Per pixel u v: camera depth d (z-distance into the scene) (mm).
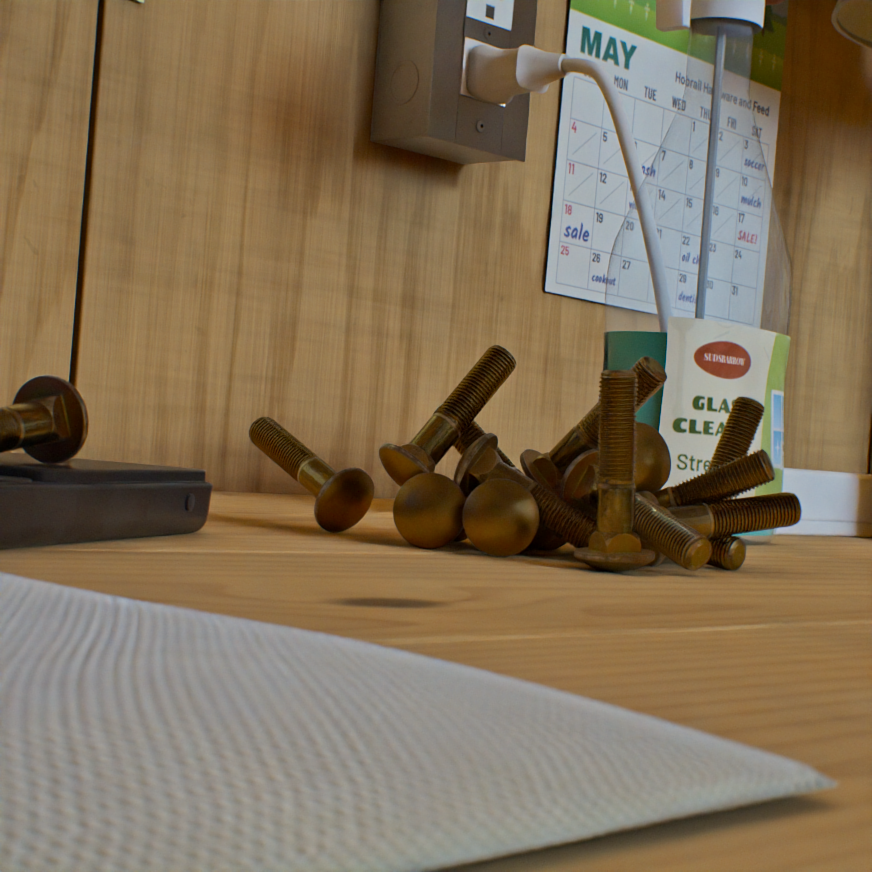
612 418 475
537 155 969
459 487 516
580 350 1006
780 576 520
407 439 908
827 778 173
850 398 1224
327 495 546
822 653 312
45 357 746
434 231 914
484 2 867
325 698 166
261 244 829
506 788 145
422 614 325
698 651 300
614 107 803
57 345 750
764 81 1121
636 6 1021
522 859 139
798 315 1170
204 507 497
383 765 145
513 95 865
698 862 143
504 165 950
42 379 441
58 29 742
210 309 809
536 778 149
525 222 965
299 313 849
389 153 887
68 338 754
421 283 909
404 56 861
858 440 1235
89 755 138
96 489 427
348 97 864
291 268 844
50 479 410
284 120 835
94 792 128
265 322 834
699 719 221
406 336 903
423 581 399
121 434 777
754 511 526
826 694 256
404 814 134
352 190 870
